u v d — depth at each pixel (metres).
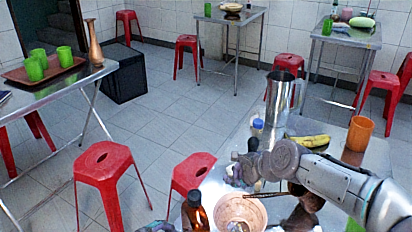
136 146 2.284
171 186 1.353
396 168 2.105
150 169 2.056
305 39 3.260
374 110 2.849
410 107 2.918
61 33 4.410
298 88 3.250
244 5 3.379
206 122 2.604
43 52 1.565
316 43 3.213
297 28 3.255
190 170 1.376
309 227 0.737
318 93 3.152
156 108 2.807
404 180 1.997
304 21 3.182
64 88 1.414
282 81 1.146
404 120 2.694
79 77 1.527
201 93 3.099
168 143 2.324
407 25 2.696
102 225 1.640
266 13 3.373
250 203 0.747
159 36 4.404
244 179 0.520
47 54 1.833
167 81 3.353
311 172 0.396
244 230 0.717
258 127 1.031
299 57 2.773
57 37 4.314
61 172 2.010
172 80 3.379
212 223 0.744
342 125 2.599
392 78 2.380
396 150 2.292
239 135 1.087
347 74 3.174
